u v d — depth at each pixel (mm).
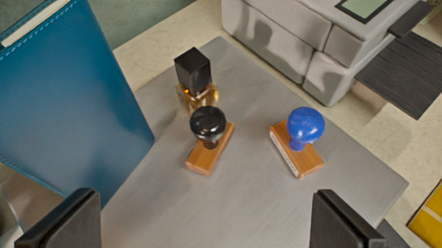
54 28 146
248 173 284
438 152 358
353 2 297
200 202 271
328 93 364
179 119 317
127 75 427
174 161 292
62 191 208
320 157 273
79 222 95
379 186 276
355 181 279
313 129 235
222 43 374
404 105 327
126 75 427
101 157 230
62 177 201
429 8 323
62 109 174
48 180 191
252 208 267
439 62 359
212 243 252
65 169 200
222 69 352
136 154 277
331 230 99
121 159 258
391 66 356
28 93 150
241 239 254
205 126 237
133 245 252
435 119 382
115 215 265
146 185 279
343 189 275
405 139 367
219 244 252
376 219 261
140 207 269
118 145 244
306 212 265
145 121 270
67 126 184
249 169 286
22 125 155
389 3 296
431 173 344
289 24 342
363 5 294
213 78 345
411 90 337
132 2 441
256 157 293
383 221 275
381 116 385
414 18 315
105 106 207
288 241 252
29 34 137
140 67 434
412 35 381
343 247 90
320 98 382
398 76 348
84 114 192
